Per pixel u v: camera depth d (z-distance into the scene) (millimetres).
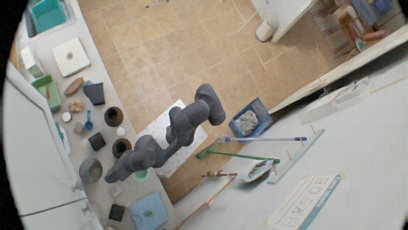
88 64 1279
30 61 1007
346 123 1079
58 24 1405
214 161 2418
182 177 2231
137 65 2351
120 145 1257
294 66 3372
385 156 588
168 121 1556
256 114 2767
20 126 400
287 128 1970
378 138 712
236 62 2916
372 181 538
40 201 344
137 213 1194
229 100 2711
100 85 1232
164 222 1227
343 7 4755
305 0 2503
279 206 775
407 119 653
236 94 2778
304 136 1389
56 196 432
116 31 2352
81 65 1256
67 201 483
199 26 2828
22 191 289
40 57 1184
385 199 441
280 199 825
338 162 776
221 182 1686
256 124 2652
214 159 2424
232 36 3011
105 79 1324
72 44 1262
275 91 3061
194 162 2323
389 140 644
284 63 3292
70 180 581
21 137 386
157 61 2459
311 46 3709
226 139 2268
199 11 2897
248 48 3074
